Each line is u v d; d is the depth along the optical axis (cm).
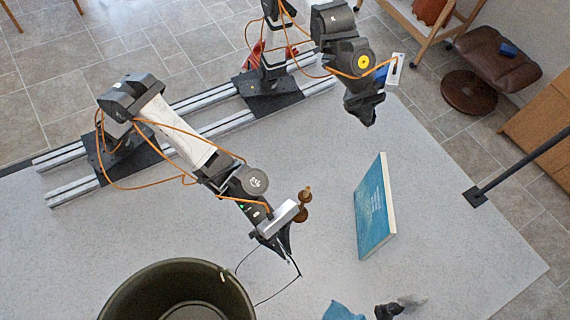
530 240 208.2
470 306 102.0
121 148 106.7
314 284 101.2
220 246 104.1
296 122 127.0
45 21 256.9
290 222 76.5
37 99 225.5
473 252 109.7
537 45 228.4
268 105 123.7
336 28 71.9
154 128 74.9
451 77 258.3
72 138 214.7
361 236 104.2
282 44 103.9
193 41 259.8
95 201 107.3
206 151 76.1
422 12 248.9
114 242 102.1
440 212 115.1
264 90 124.3
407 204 115.5
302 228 108.7
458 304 102.0
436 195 117.9
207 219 107.6
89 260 99.3
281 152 120.7
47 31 252.6
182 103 121.8
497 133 243.0
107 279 97.4
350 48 68.2
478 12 246.2
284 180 115.8
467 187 120.3
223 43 261.4
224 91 126.6
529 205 219.1
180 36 261.1
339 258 105.3
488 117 249.2
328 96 133.8
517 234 113.7
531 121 217.5
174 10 273.2
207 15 273.7
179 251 102.4
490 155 234.2
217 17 273.6
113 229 103.8
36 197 106.4
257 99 124.6
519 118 223.1
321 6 72.3
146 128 114.2
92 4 268.8
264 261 103.1
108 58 245.9
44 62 239.6
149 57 249.3
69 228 103.0
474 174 226.3
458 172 122.8
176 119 74.3
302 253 105.1
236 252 103.6
